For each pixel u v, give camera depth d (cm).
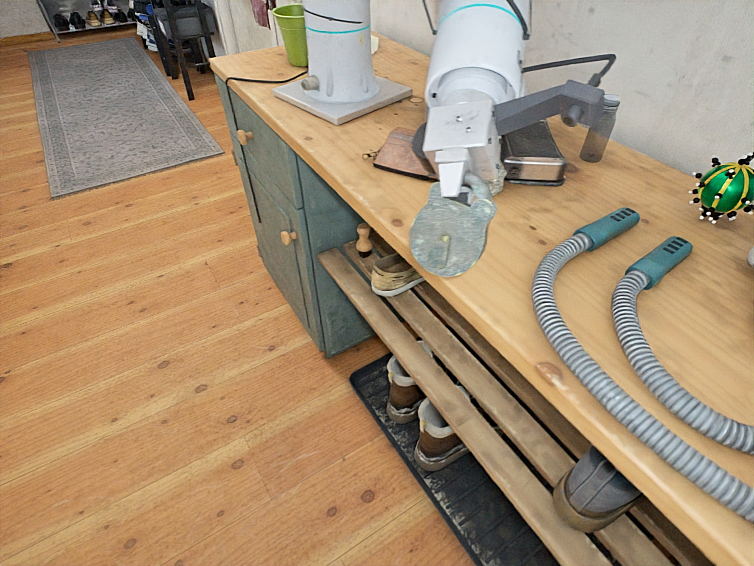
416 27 113.3
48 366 131.9
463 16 43.2
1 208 192.3
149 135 242.0
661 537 60.8
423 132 44.9
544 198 63.8
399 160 69.0
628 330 43.2
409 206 62.5
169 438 115.3
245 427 117.5
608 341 44.8
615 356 43.5
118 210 190.9
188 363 132.5
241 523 100.4
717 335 45.4
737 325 46.3
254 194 123.3
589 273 52.2
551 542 60.1
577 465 58.2
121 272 162.0
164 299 151.9
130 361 133.1
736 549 31.3
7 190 202.9
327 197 96.0
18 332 141.5
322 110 83.1
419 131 45.2
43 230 180.7
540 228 58.6
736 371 42.2
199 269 163.0
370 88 87.0
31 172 214.6
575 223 59.4
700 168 68.8
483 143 39.8
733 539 31.8
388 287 92.2
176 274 161.1
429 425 94.4
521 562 94.0
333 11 75.9
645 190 65.2
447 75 43.9
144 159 222.3
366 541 97.7
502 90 43.7
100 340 139.0
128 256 168.6
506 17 42.9
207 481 107.3
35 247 172.8
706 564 58.1
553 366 42.7
